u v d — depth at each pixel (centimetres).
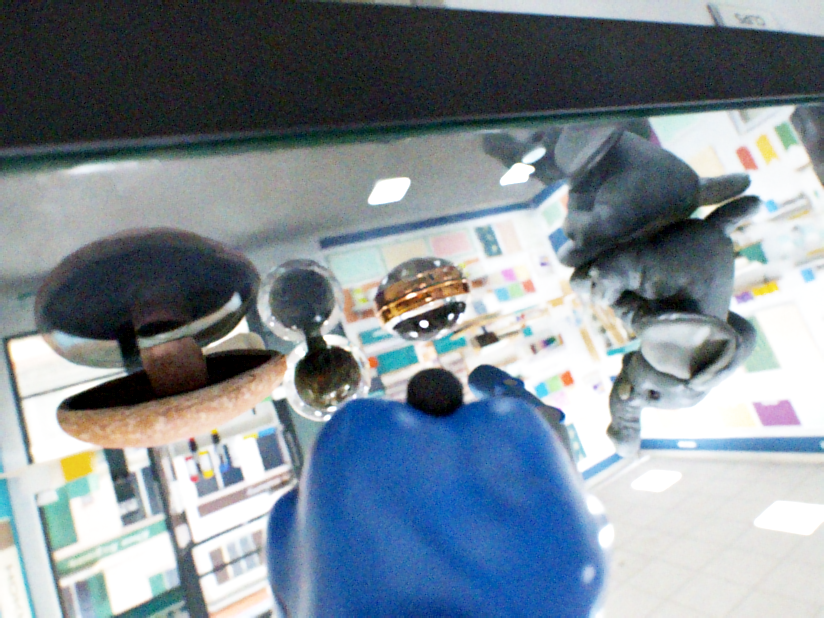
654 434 847.2
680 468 757.8
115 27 10.2
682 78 18.7
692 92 18.7
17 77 9.1
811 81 23.7
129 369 30.3
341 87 12.1
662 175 30.6
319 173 14.7
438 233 25.5
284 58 11.7
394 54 13.1
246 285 22.5
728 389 696.5
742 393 678.2
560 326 919.0
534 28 16.0
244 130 10.6
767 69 22.1
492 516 9.1
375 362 622.0
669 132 22.8
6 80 9.0
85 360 25.0
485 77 14.3
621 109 16.8
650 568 508.4
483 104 13.9
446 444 10.3
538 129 17.2
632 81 17.3
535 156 19.2
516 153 18.7
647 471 798.9
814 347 574.6
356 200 17.7
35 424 36.6
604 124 18.9
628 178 28.3
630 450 55.5
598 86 16.4
